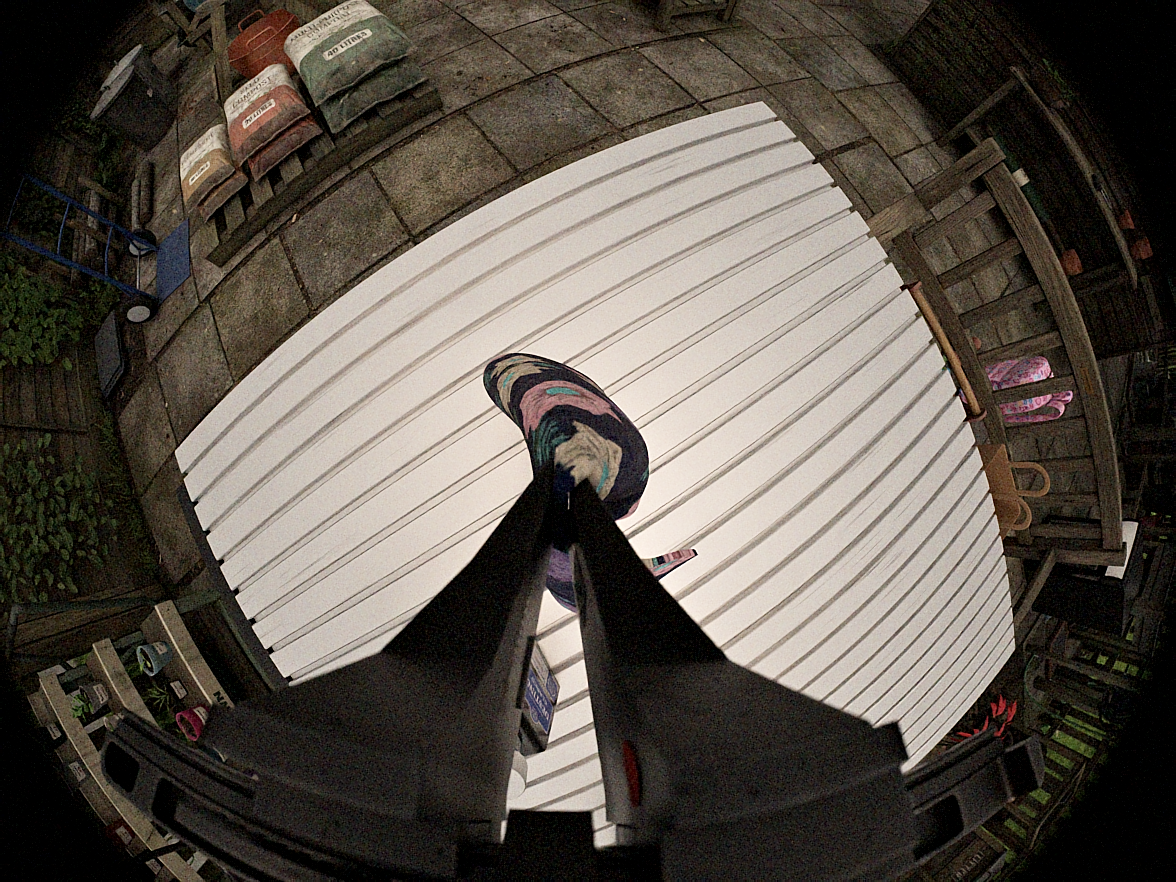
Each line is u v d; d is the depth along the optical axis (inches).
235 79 48.04
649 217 16.19
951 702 15.69
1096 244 33.07
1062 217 39.22
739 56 52.64
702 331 16.49
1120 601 23.47
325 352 15.45
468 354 15.65
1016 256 53.75
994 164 15.90
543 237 15.98
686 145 16.71
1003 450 23.64
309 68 32.90
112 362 43.38
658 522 15.59
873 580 15.80
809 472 15.90
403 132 49.38
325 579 15.00
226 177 38.83
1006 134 41.10
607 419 5.58
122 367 44.16
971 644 15.88
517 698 2.63
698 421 15.83
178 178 47.79
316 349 15.62
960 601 15.95
